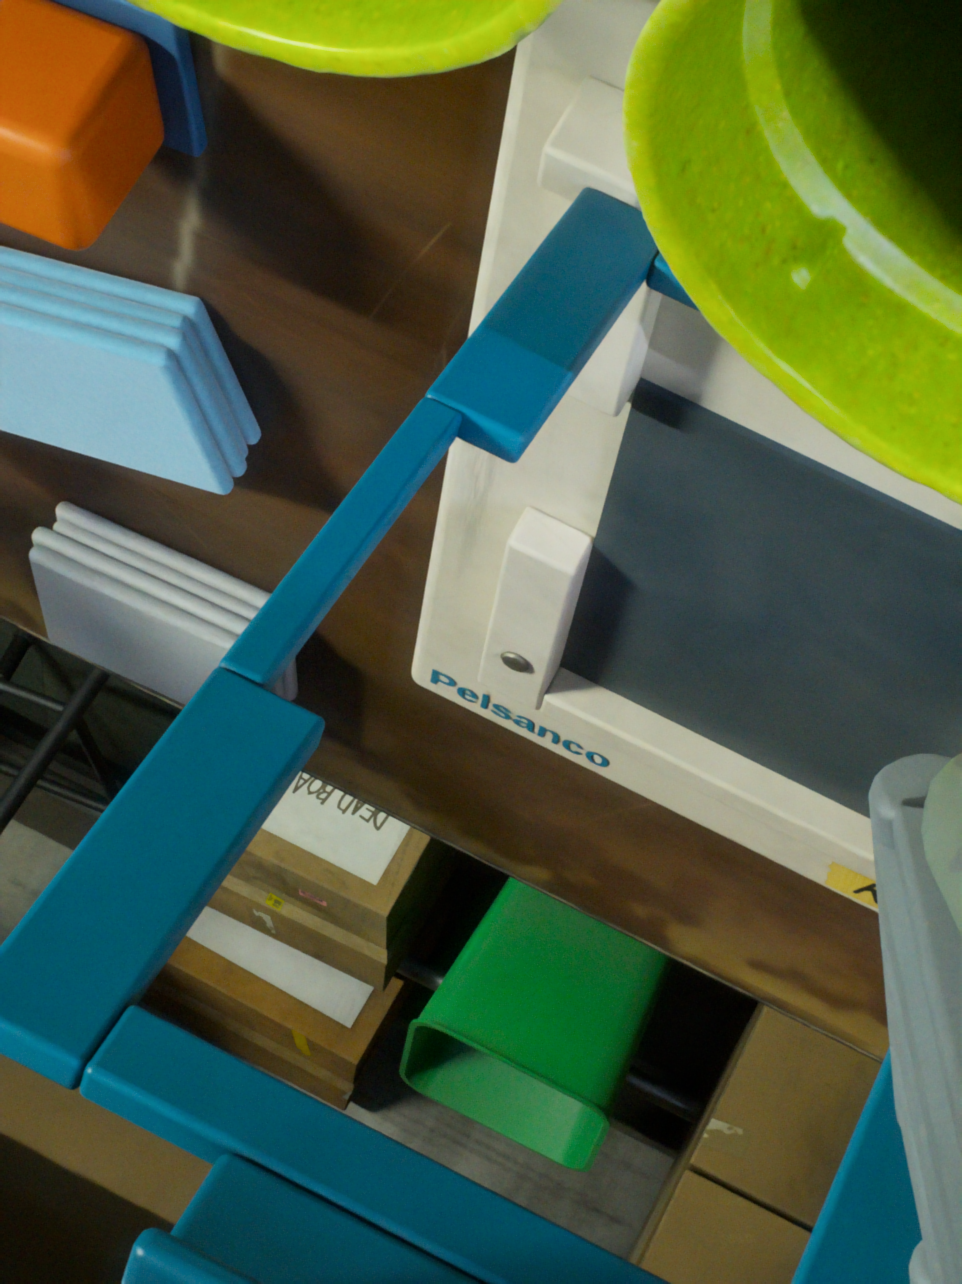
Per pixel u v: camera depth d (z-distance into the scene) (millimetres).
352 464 585
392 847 2983
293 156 504
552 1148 3073
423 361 540
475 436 383
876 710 542
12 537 693
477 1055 3106
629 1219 3424
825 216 331
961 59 339
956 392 335
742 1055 2845
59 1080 296
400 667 652
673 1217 2770
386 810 726
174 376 556
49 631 686
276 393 576
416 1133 3446
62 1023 297
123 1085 294
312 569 353
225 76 494
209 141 513
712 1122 2813
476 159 480
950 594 497
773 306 329
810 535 502
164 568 654
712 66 309
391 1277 285
